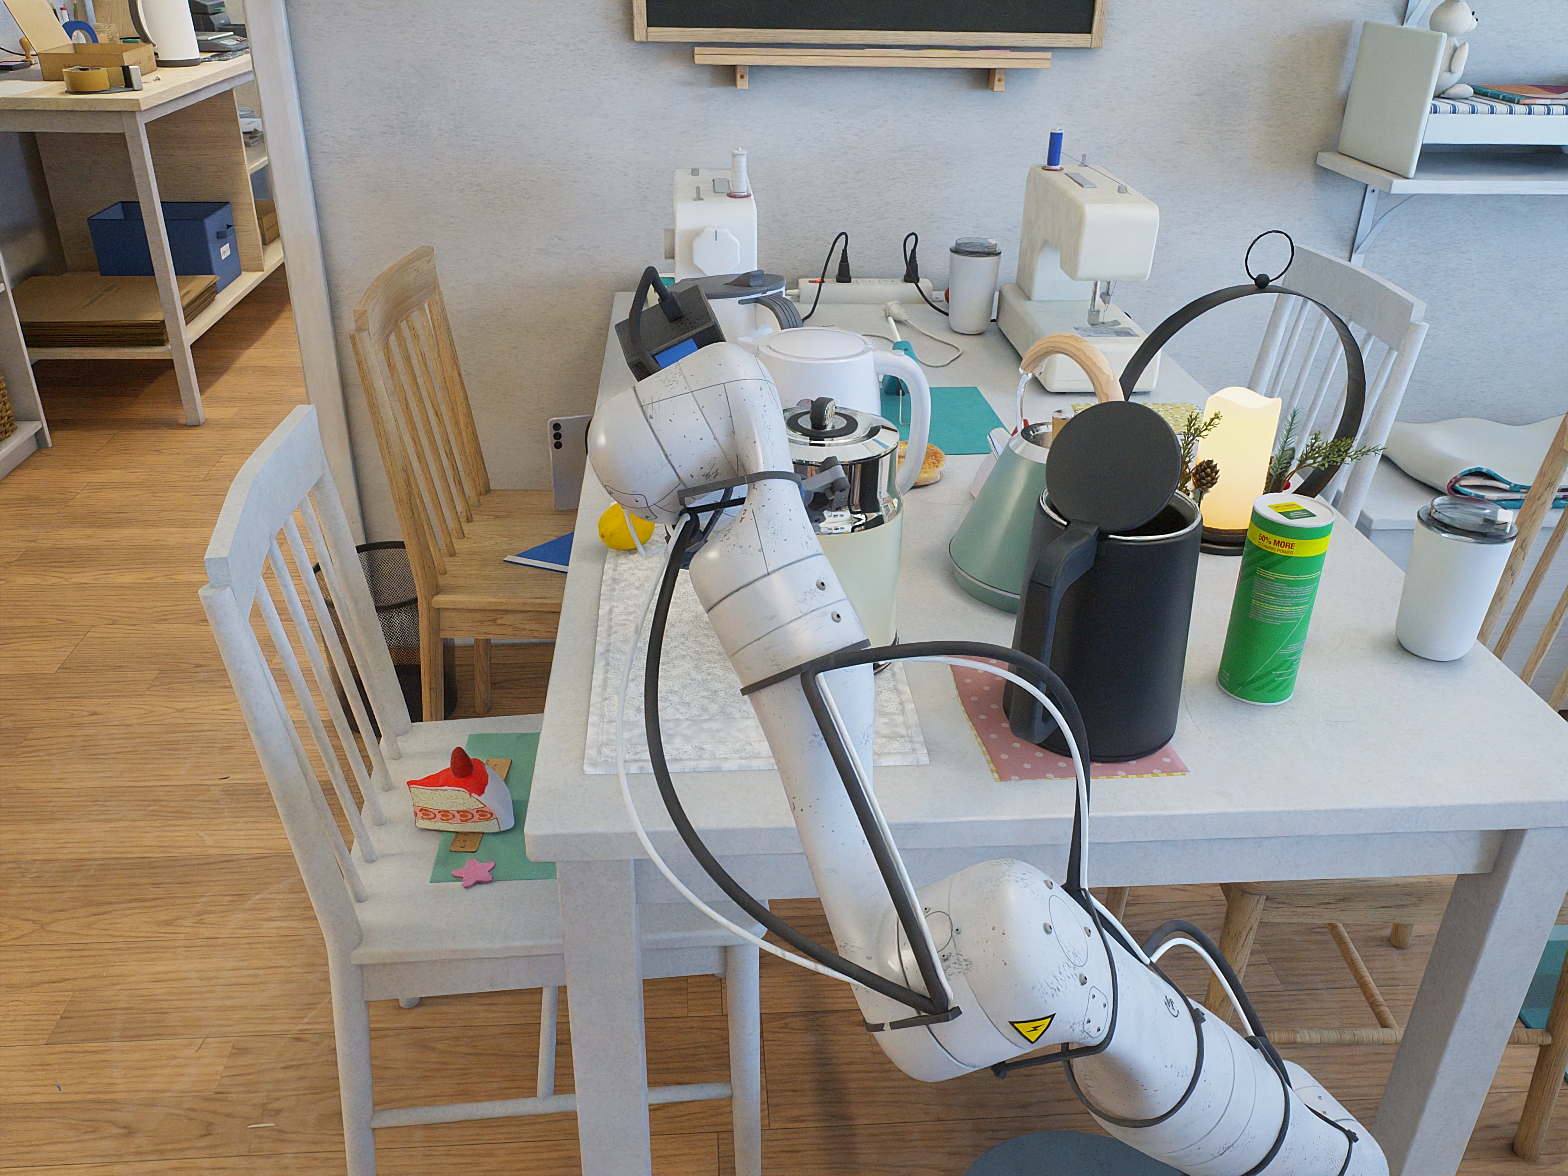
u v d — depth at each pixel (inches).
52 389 156.38
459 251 90.59
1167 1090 26.98
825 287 89.36
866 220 91.73
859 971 23.98
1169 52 87.94
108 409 150.69
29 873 79.13
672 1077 66.30
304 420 53.12
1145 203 69.97
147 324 142.70
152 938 74.40
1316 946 75.71
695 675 45.75
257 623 106.94
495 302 92.47
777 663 25.08
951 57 84.45
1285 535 42.03
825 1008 70.68
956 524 57.87
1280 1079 31.11
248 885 78.56
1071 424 39.58
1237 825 40.00
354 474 97.40
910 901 23.83
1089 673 40.32
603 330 94.03
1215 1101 28.23
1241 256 95.06
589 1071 43.99
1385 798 40.39
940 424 68.92
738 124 88.01
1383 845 42.94
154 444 141.36
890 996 23.85
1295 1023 70.39
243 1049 67.36
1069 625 40.04
